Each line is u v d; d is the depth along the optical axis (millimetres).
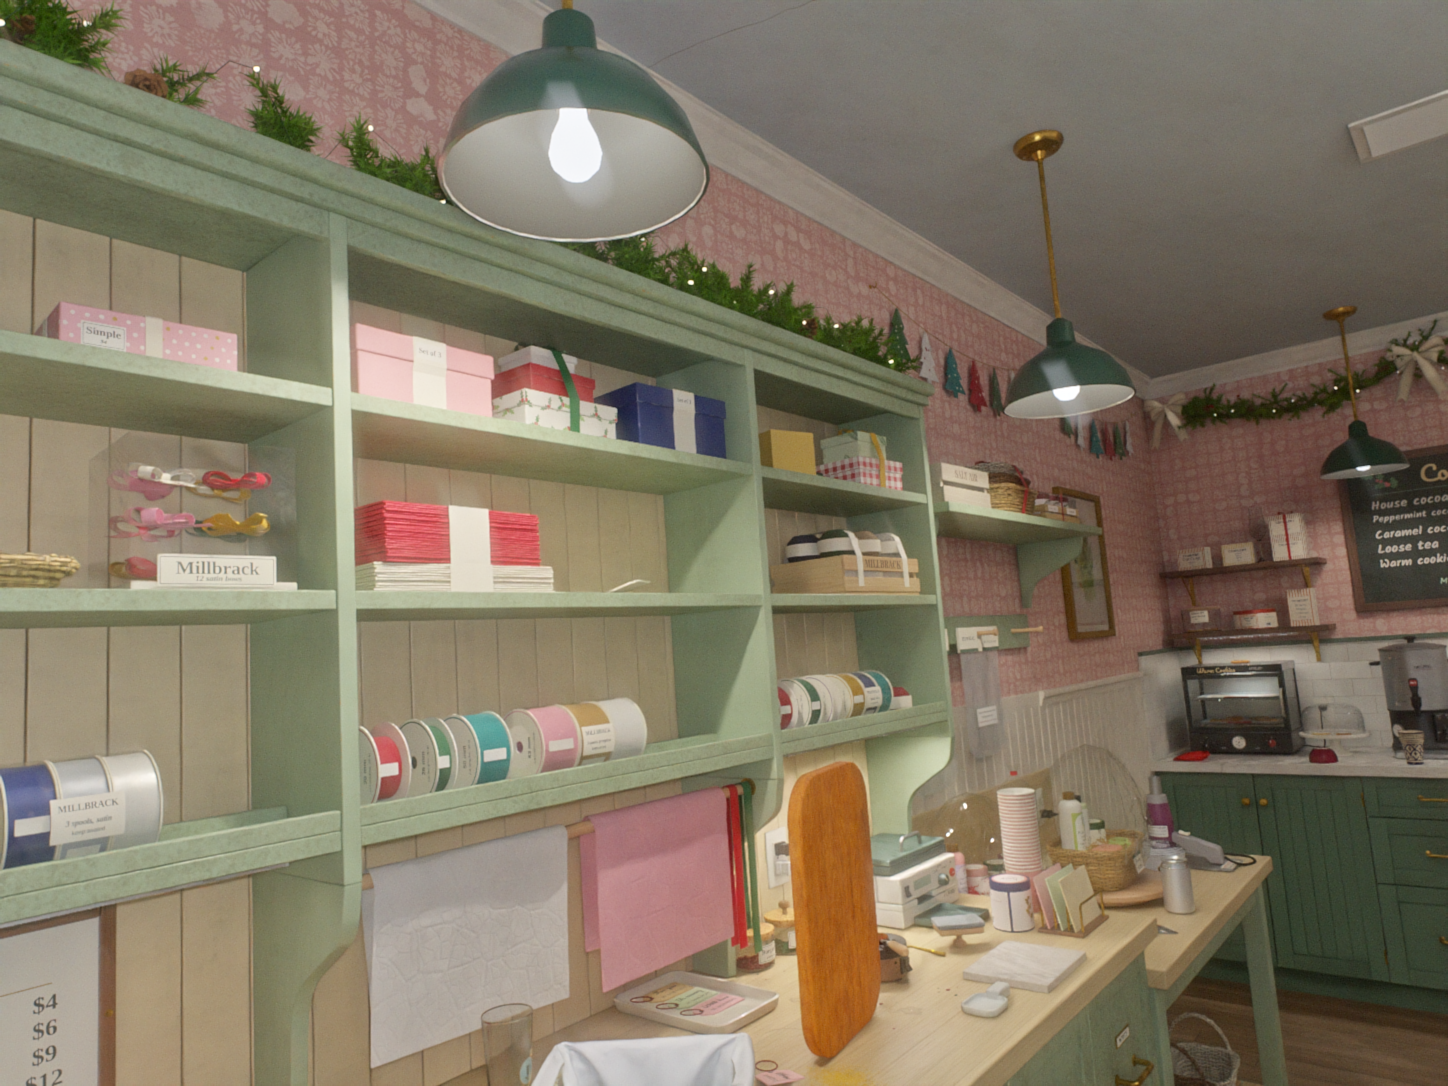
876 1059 1325
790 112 2109
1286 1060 3159
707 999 1589
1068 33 1899
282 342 1192
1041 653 3271
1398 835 3492
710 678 1756
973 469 2679
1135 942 1776
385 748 1141
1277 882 3729
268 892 1150
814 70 1962
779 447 1890
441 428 1234
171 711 1137
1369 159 2502
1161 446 4632
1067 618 3489
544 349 1462
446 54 1606
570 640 1631
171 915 1109
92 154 936
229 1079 1134
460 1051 1371
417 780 1190
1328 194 2714
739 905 1609
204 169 1018
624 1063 1079
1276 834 3738
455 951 1181
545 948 1288
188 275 1218
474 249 1270
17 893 817
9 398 991
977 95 2094
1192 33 1927
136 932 1079
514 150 1134
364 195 1140
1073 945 1746
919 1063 1303
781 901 1847
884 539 2134
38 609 855
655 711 1767
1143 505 4455
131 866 885
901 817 2230
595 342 1654
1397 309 3807
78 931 1032
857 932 1451
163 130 979
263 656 1187
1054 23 1865
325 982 1236
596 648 1674
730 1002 1562
